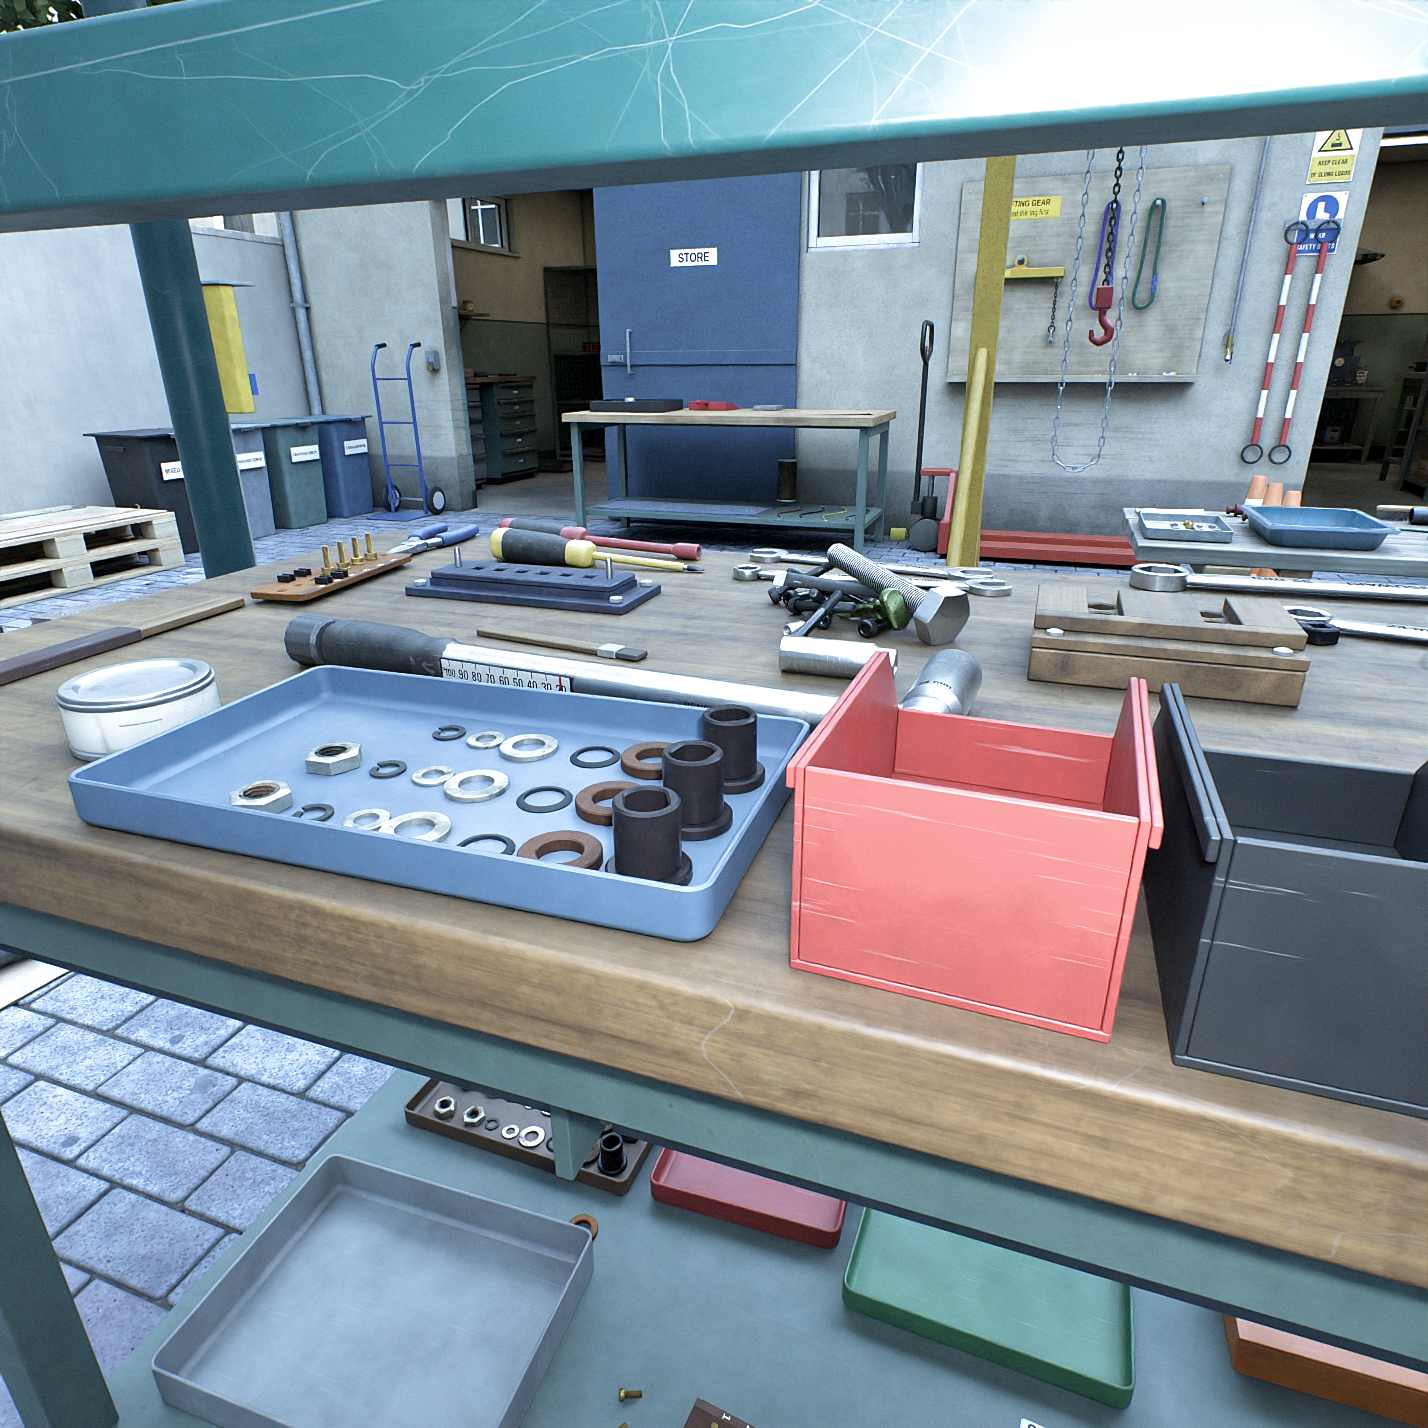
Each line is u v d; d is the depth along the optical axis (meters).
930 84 0.163
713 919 0.318
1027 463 5.220
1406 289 8.833
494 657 0.542
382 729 0.495
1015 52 0.157
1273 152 4.366
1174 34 0.149
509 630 0.669
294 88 0.205
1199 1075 0.258
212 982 0.439
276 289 6.376
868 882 0.282
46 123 0.231
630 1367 0.830
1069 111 0.158
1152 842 0.244
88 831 0.398
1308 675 0.576
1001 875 0.264
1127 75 0.153
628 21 0.177
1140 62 0.152
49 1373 0.725
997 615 0.715
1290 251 4.443
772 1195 0.994
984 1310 0.872
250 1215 1.188
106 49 0.218
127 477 5.063
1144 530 2.335
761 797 0.371
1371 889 0.227
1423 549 2.166
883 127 0.168
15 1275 0.689
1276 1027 0.247
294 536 5.778
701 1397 0.805
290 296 6.497
